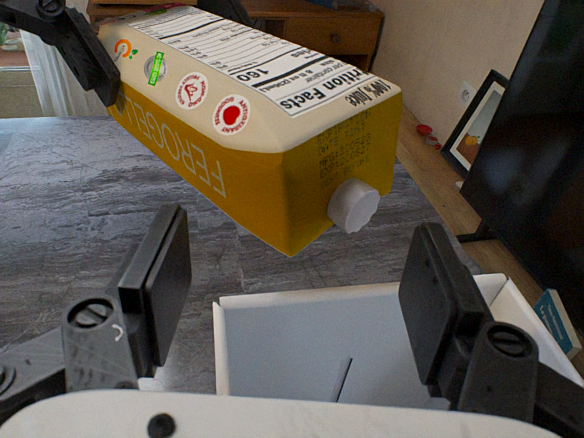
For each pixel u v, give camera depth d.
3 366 0.088
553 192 0.915
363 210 0.177
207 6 0.267
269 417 0.069
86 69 0.215
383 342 0.226
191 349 0.510
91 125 0.855
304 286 0.596
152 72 0.200
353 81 0.171
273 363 0.221
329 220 0.185
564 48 0.856
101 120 0.872
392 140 0.183
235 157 0.160
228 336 0.198
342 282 0.607
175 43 0.207
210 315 0.548
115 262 0.599
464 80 1.464
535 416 0.090
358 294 0.195
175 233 0.121
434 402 0.285
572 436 0.085
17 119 0.848
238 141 0.156
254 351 0.210
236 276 0.599
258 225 0.175
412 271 0.133
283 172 0.150
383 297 0.199
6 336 0.503
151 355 0.113
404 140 1.540
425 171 1.403
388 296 0.199
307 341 0.213
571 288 0.895
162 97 0.190
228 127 0.162
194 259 0.615
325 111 0.159
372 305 0.201
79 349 0.087
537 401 0.089
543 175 0.935
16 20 0.214
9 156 0.758
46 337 0.096
